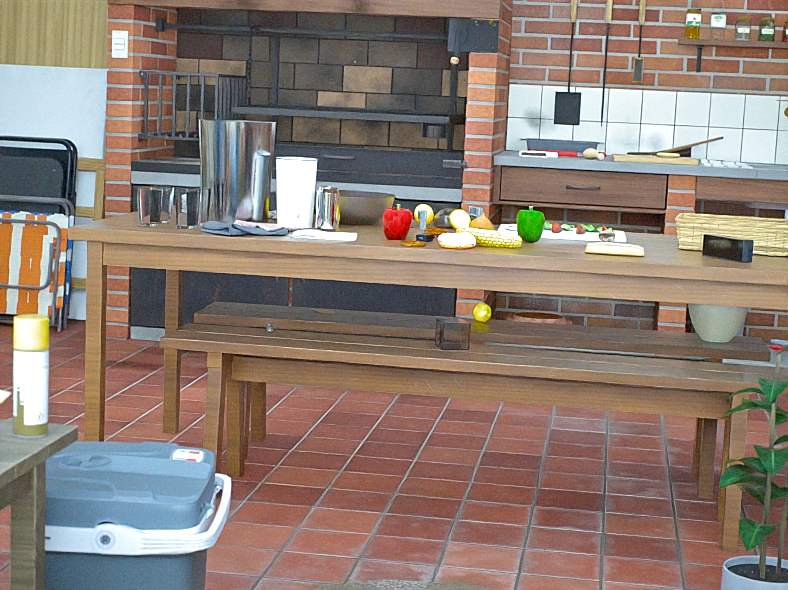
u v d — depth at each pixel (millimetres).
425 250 3819
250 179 4200
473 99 6086
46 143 6947
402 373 4054
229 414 4257
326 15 6756
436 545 3753
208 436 4044
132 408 5148
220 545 3676
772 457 2961
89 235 3956
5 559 3493
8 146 6871
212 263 3962
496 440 4916
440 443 4838
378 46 6737
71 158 6741
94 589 2536
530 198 6240
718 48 6601
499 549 3744
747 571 3162
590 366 3896
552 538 3857
